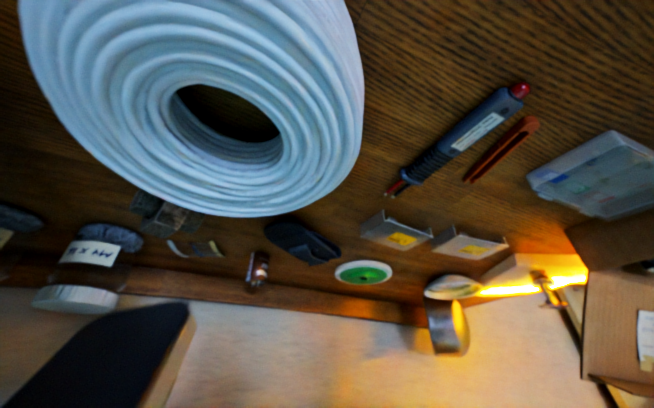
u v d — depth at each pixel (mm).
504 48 176
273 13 112
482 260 440
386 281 536
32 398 51
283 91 138
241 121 221
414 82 192
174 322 62
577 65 186
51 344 415
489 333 758
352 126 156
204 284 508
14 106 221
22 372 396
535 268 415
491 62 182
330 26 129
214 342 486
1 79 204
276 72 127
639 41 177
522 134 225
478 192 294
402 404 570
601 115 217
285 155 177
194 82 140
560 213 325
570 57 182
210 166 192
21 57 191
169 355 56
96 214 345
